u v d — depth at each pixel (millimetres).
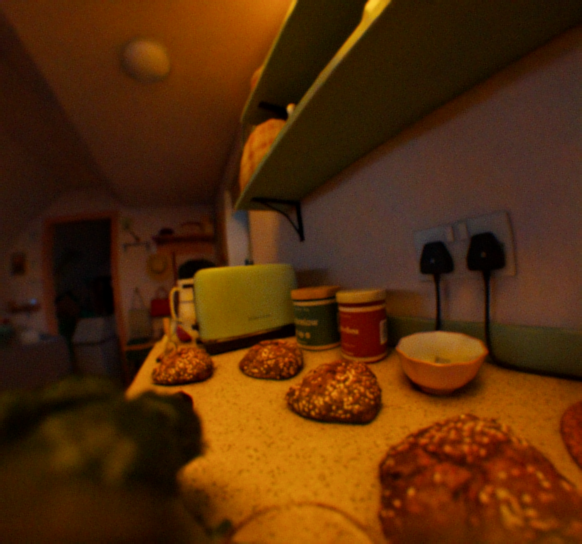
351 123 258
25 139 781
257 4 393
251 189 487
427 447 76
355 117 243
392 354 289
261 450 135
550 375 102
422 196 266
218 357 380
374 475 93
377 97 198
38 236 1405
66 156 1159
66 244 2215
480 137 161
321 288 395
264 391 239
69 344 2396
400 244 320
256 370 279
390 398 179
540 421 72
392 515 55
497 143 144
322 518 70
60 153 1092
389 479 77
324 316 363
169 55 532
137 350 1691
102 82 540
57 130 870
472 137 170
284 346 317
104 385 53
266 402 212
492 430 65
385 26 100
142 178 1515
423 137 236
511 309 161
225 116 1035
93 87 542
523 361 134
